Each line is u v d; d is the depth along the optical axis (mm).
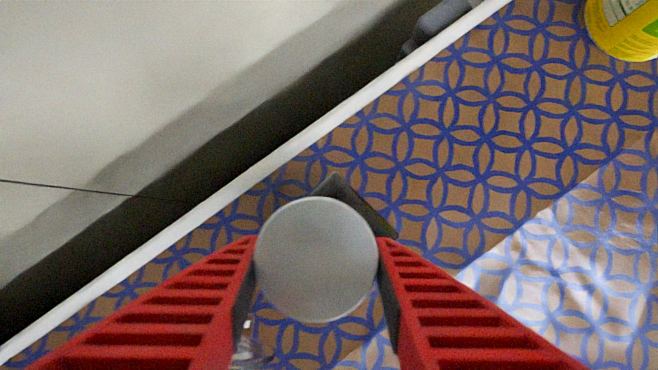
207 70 327
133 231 579
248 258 126
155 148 391
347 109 313
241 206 307
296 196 306
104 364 79
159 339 87
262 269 124
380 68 656
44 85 230
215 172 581
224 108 411
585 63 310
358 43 492
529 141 305
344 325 296
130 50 250
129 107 303
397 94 312
